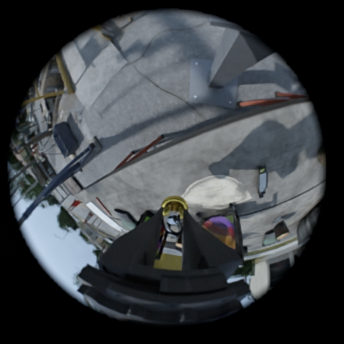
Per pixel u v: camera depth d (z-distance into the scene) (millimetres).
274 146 95
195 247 51
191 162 155
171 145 156
